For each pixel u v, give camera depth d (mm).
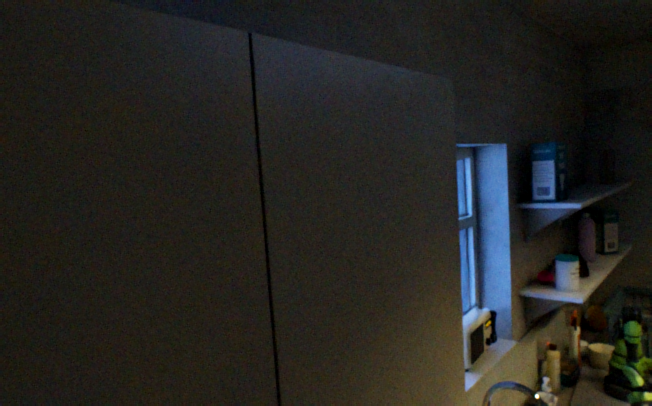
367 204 556
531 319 1954
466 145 1652
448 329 722
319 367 493
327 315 502
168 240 358
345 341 526
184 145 368
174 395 362
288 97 455
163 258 355
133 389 337
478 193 1865
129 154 334
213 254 390
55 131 296
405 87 620
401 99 613
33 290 288
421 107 653
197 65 376
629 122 2613
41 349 291
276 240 444
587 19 2106
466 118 1495
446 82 711
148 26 344
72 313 305
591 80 2714
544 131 2145
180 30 364
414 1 1242
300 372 471
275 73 441
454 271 736
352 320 536
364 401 555
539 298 1922
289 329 458
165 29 354
